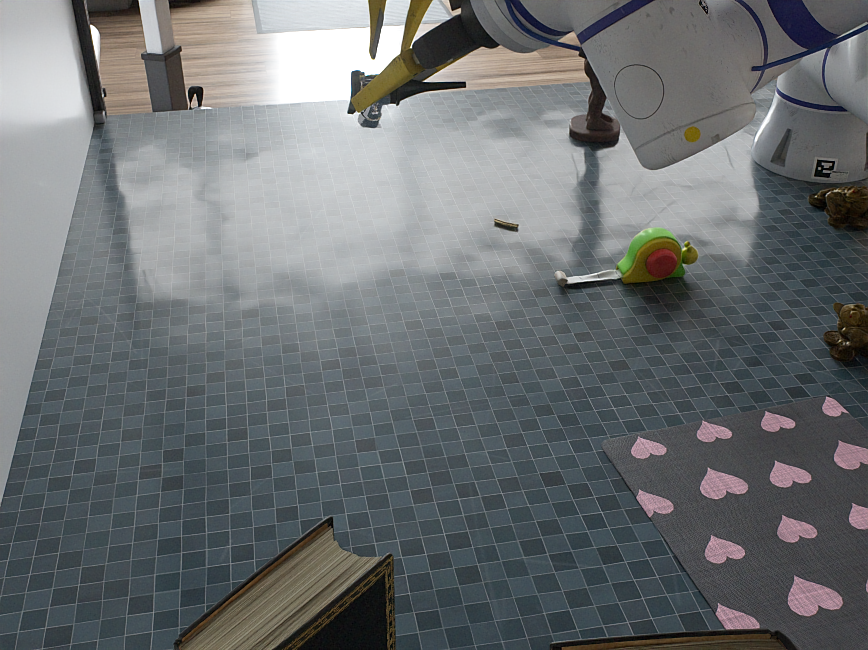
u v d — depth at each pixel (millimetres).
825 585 904
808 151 1600
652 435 1081
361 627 667
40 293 1265
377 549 945
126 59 4568
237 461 1052
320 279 1365
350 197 1578
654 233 1331
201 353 1219
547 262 1401
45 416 1117
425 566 927
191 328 1265
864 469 1034
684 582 909
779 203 1550
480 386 1159
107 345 1234
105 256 1422
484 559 934
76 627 871
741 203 1551
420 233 1475
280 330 1260
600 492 1009
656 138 798
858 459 1047
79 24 1762
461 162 1688
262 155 1716
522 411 1119
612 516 980
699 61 775
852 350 1211
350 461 1050
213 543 953
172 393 1151
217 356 1213
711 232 1472
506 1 828
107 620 877
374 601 669
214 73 4406
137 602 894
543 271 1380
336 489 1015
